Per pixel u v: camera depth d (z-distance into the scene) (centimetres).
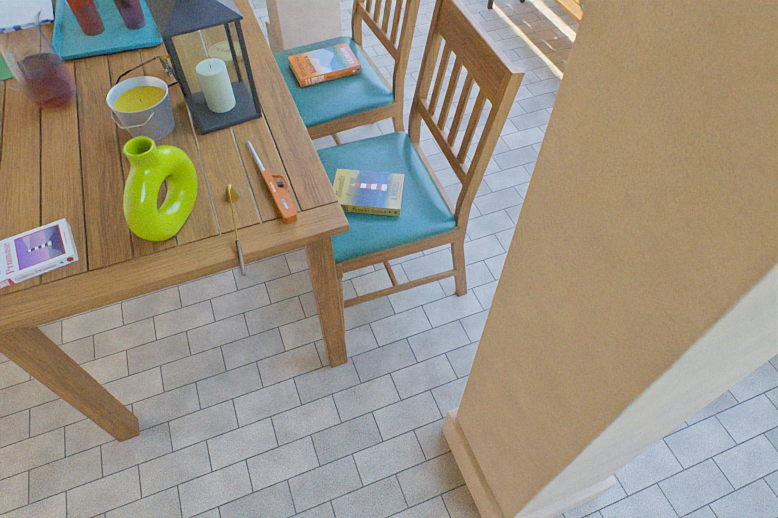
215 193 118.8
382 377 171.5
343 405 165.8
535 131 243.5
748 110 39.4
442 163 230.6
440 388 169.3
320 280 132.0
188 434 160.2
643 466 155.3
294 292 190.7
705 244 46.9
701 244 47.4
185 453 156.9
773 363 175.1
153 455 156.5
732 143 41.5
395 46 180.0
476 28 127.6
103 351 176.5
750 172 40.7
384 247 148.0
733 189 42.6
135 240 110.7
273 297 189.4
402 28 170.3
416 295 190.2
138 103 125.5
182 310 186.0
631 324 60.4
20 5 163.0
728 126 41.4
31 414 163.7
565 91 59.2
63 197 117.8
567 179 63.8
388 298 189.4
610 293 62.4
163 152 102.4
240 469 154.3
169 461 155.5
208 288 191.5
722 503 149.4
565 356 77.4
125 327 181.9
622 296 60.4
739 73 39.2
